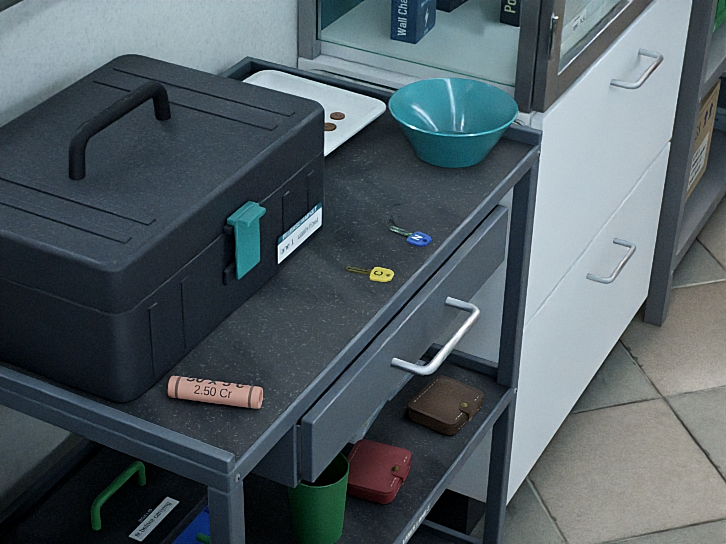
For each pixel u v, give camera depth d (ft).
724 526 7.999
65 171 4.451
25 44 5.018
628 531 7.948
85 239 4.123
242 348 4.525
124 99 4.535
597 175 7.398
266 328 4.618
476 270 5.321
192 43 5.973
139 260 4.076
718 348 9.409
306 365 4.457
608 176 7.598
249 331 4.602
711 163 10.560
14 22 4.934
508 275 6.032
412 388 6.302
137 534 4.931
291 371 4.430
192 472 4.091
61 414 4.253
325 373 4.437
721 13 9.426
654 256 9.358
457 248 5.624
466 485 7.636
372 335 4.691
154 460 4.148
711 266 10.241
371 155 5.603
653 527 7.979
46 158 4.518
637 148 7.986
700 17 8.426
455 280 5.145
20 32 4.976
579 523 7.994
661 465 8.419
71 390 4.328
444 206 5.287
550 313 7.323
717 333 9.551
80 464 5.836
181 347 4.429
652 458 8.470
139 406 4.271
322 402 4.441
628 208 8.181
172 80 4.990
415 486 5.766
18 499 5.581
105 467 5.219
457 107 5.739
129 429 4.134
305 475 4.482
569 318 7.686
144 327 4.201
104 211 4.251
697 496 8.200
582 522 8.001
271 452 4.466
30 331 4.294
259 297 4.765
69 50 5.249
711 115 10.129
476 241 5.249
